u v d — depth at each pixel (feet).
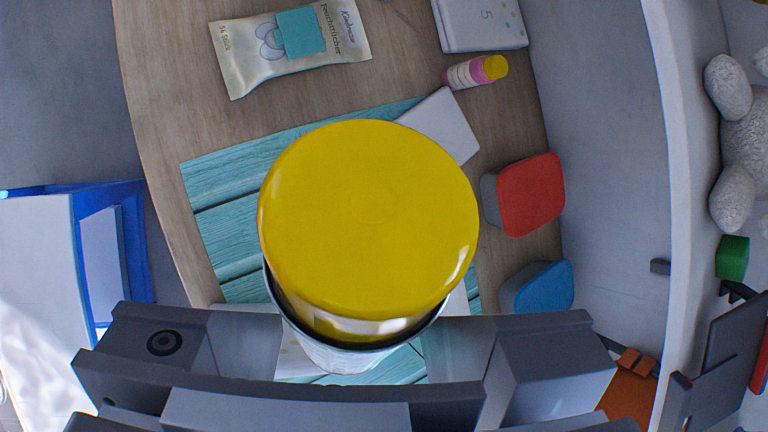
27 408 0.904
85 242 2.477
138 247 2.986
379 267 0.309
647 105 1.581
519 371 0.230
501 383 0.245
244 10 1.333
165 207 1.280
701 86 0.835
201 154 1.329
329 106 1.554
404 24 1.678
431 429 0.207
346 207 0.326
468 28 1.726
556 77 2.009
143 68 1.177
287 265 0.300
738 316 0.879
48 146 2.794
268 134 1.447
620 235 1.968
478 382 0.208
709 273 0.993
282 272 0.300
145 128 1.212
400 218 0.328
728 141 0.882
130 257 2.953
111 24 2.960
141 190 2.929
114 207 2.641
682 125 0.769
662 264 1.708
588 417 0.197
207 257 1.374
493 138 1.991
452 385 0.205
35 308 0.949
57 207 0.987
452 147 1.795
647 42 1.450
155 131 1.233
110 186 1.694
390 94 1.681
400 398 0.195
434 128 1.738
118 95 3.128
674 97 0.763
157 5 1.161
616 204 1.937
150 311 0.242
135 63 1.158
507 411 0.232
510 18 1.855
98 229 2.530
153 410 0.190
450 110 1.772
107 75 3.035
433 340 0.465
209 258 1.378
